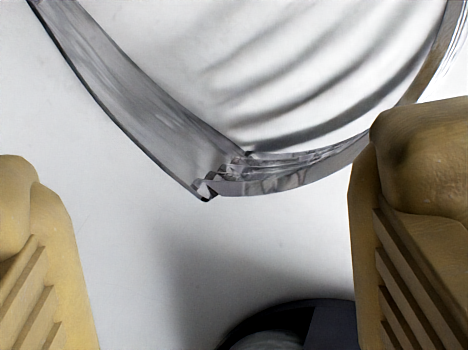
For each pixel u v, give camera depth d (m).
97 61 0.305
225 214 0.338
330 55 0.311
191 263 0.347
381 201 0.095
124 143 0.338
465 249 0.084
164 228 0.345
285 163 0.306
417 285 0.084
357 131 0.317
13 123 0.345
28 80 0.338
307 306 0.330
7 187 0.095
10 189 0.095
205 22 0.317
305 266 0.337
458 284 0.079
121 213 0.347
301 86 0.316
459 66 0.302
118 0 0.321
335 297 0.339
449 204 0.090
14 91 0.341
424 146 0.090
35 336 0.094
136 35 0.324
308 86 0.316
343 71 0.311
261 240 0.338
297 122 0.321
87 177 0.345
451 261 0.082
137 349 0.365
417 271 0.085
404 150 0.090
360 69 0.310
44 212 0.099
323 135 0.320
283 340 0.323
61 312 0.102
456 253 0.083
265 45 0.314
